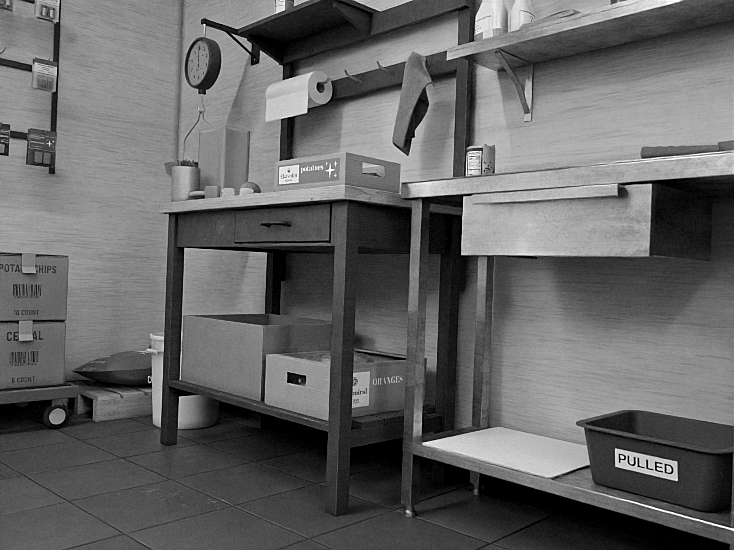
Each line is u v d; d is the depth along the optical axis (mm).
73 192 3181
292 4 2636
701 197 1556
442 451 1761
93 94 3234
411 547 1638
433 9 2242
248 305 3052
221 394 2245
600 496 1453
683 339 1711
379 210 1927
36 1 2948
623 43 1839
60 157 3137
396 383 2083
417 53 2199
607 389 1849
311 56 2712
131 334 3393
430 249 2082
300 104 2539
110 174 3300
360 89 2512
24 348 2597
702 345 1678
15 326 2573
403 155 2406
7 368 2557
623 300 1824
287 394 2034
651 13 1629
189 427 2746
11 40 2982
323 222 1907
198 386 2380
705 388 1671
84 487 1990
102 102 3264
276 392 2072
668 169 1340
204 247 2583
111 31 3286
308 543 1639
